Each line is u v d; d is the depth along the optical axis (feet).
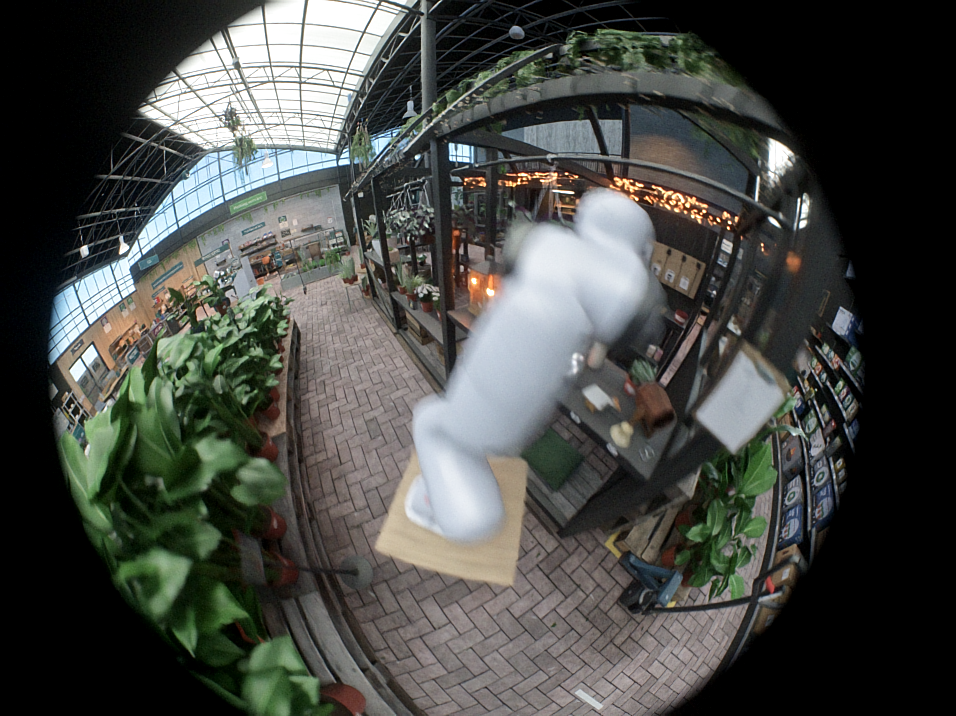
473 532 0.769
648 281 0.542
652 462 1.762
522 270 0.730
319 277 18.213
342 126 13.755
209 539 1.002
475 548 1.540
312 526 3.610
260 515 2.419
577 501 3.878
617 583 2.462
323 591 2.230
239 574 1.238
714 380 1.490
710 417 0.963
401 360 8.217
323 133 15.320
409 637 2.067
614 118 11.447
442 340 5.356
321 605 1.870
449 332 4.748
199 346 2.678
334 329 10.284
